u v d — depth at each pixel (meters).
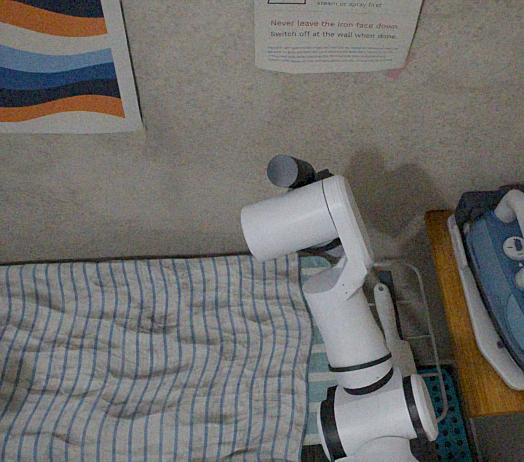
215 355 1.044
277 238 0.673
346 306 0.702
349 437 0.718
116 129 0.923
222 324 1.075
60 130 0.909
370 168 1.081
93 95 0.866
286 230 0.669
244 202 1.119
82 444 0.943
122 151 0.972
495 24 0.852
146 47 0.816
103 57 0.815
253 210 0.682
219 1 0.772
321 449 1.830
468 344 1.064
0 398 0.968
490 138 1.052
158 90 0.879
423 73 0.911
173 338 1.052
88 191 1.043
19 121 0.886
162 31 0.798
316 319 0.721
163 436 0.965
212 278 1.120
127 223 1.129
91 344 1.030
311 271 1.152
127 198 1.070
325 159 1.046
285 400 1.016
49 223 1.102
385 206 1.181
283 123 0.963
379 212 1.196
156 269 1.113
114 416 0.973
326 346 0.736
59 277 1.083
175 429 0.972
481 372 1.039
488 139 1.053
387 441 0.701
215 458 0.963
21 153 0.950
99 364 1.014
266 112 0.939
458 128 1.021
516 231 1.078
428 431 0.710
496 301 1.065
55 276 1.083
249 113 0.937
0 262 1.184
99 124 0.909
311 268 1.155
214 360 1.039
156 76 0.857
